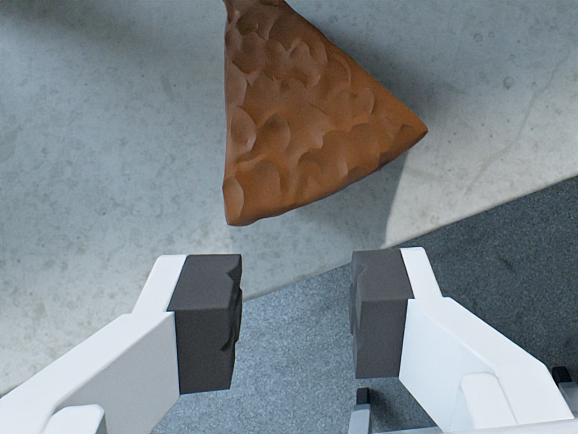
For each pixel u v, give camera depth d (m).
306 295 1.112
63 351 0.238
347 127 0.182
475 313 1.111
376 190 0.246
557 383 1.062
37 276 0.241
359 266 0.093
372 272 0.090
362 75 0.186
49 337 0.238
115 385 0.068
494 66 0.252
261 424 1.086
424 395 0.084
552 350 1.105
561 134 0.249
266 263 0.242
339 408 1.090
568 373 1.049
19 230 0.243
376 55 0.252
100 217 0.244
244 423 1.086
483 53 0.253
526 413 0.064
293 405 1.090
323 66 0.183
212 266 0.088
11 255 0.242
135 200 0.244
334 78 0.184
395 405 1.091
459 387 0.067
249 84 0.183
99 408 0.059
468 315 0.081
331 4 0.254
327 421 1.087
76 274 0.241
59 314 0.239
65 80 0.250
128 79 0.250
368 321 0.085
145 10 0.253
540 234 1.128
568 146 0.249
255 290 0.241
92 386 0.064
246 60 0.185
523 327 1.109
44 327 0.239
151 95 0.249
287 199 0.182
